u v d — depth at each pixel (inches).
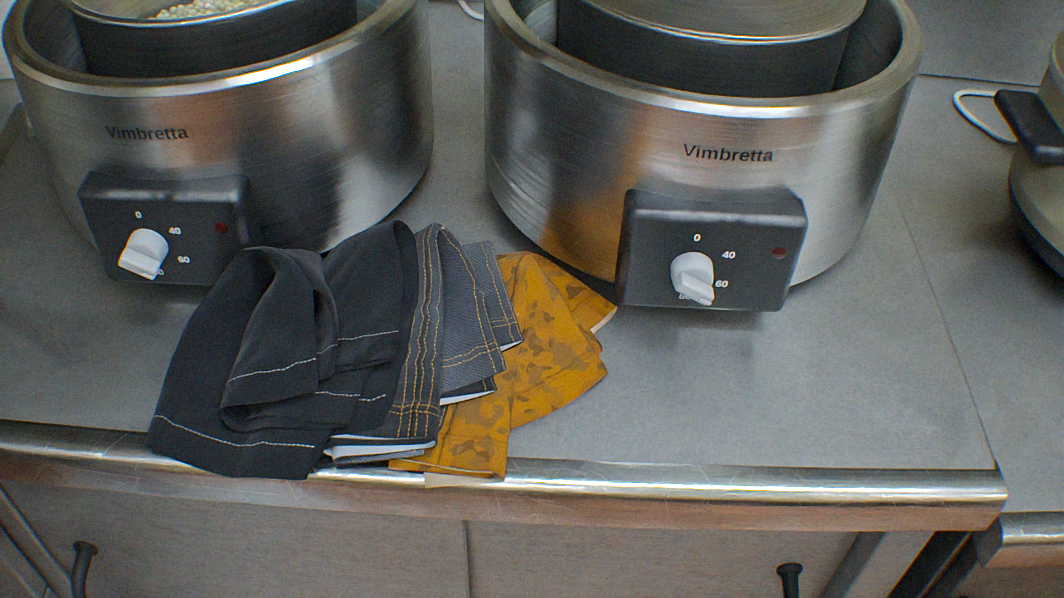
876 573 24.68
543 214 23.22
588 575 26.94
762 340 22.89
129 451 19.88
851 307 23.83
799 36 19.69
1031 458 22.60
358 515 23.45
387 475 19.78
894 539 23.26
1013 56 35.87
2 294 23.38
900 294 24.24
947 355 22.63
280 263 20.78
